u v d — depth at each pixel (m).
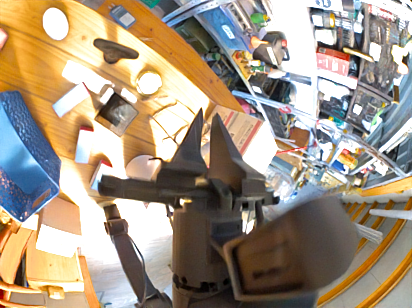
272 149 0.568
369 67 0.268
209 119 0.555
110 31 0.221
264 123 0.420
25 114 0.160
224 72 1.348
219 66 1.273
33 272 0.328
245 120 0.462
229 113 0.501
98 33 0.207
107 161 0.391
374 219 1.251
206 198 0.112
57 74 0.195
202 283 0.078
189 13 0.601
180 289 0.076
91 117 0.306
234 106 1.131
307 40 0.386
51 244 0.226
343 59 0.326
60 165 0.279
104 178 0.087
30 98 0.168
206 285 0.081
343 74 0.392
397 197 0.746
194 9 0.551
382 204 1.235
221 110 0.528
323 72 0.490
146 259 2.278
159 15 0.741
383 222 0.923
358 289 0.513
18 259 0.246
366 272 0.608
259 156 0.510
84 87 0.241
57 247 0.243
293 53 0.843
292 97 1.219
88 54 0.222
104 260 1.598
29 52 0.110
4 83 0.090
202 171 0.092
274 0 0.475
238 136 0.463
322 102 0.773
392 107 0.356
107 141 0.365
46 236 0.211
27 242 0.405
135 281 0.250
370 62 0.234
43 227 0.201
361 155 0.978
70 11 0.124
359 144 0.653
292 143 1.964
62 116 0.250
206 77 0.843
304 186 5.628
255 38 0.665
